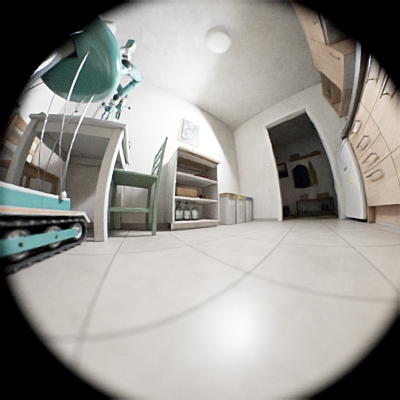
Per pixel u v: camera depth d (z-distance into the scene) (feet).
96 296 0.261
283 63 1.859
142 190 3.290
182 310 0.358
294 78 2.426
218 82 3.693
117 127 1.326
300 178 7.650
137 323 0.222
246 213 5.669
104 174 1.244
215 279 0.663
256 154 6.174
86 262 0.510
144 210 2.026
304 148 7.247
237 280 0.631
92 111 1.724
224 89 4.150
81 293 0.217
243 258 1.018
